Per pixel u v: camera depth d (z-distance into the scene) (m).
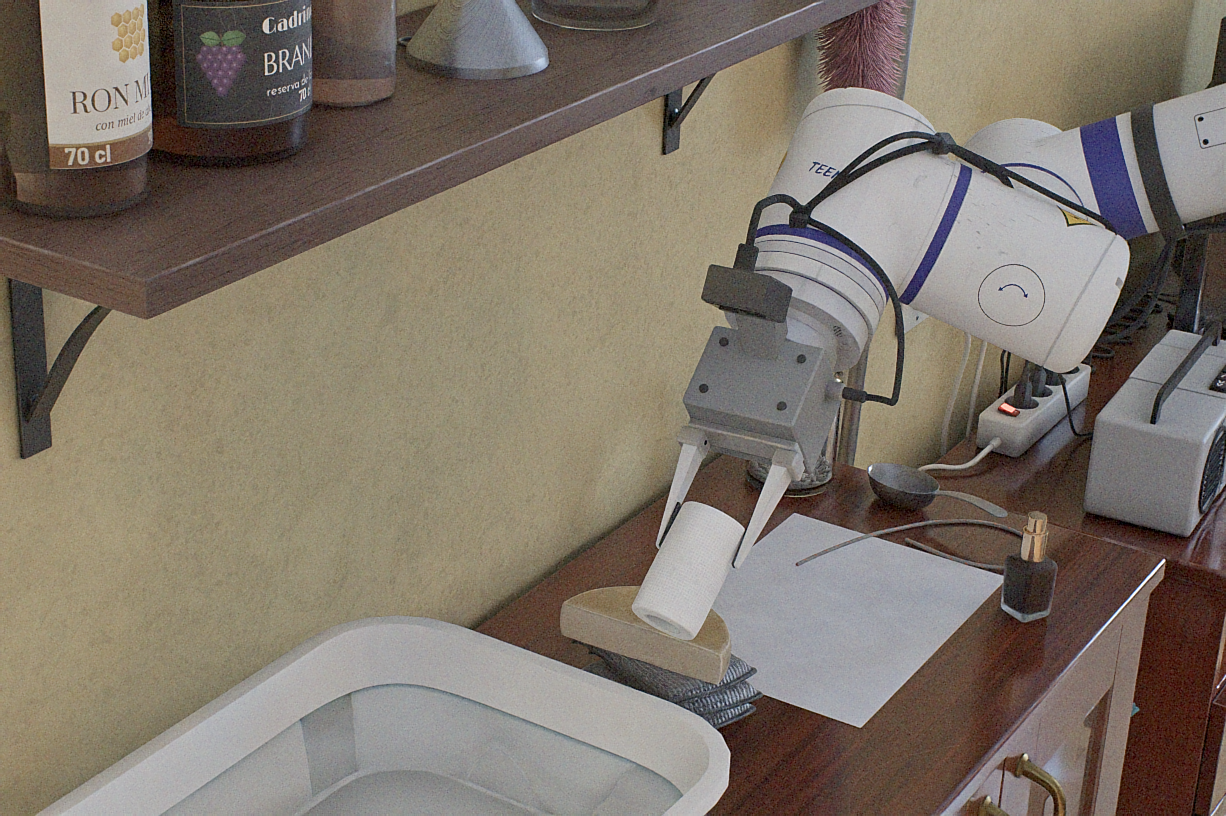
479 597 1.908
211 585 1.586
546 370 1.908
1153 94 3.143
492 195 1.768
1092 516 2.523
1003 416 2.655
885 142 1.443
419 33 1.492
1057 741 1.924
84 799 1.378
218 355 1.528
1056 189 1.543
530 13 1.621
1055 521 2.508
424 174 1.307
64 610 1.460
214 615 1.598
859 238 1.456
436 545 1.829
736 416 1.422
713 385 1.434
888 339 2.542
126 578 1.505
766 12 1.653
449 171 1.329
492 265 1.794
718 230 2.115
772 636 1.890
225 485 1.571
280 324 1.578
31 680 1.450
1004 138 1.629
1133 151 1.573
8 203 1.215
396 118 1.383
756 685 1.818
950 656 1.875
